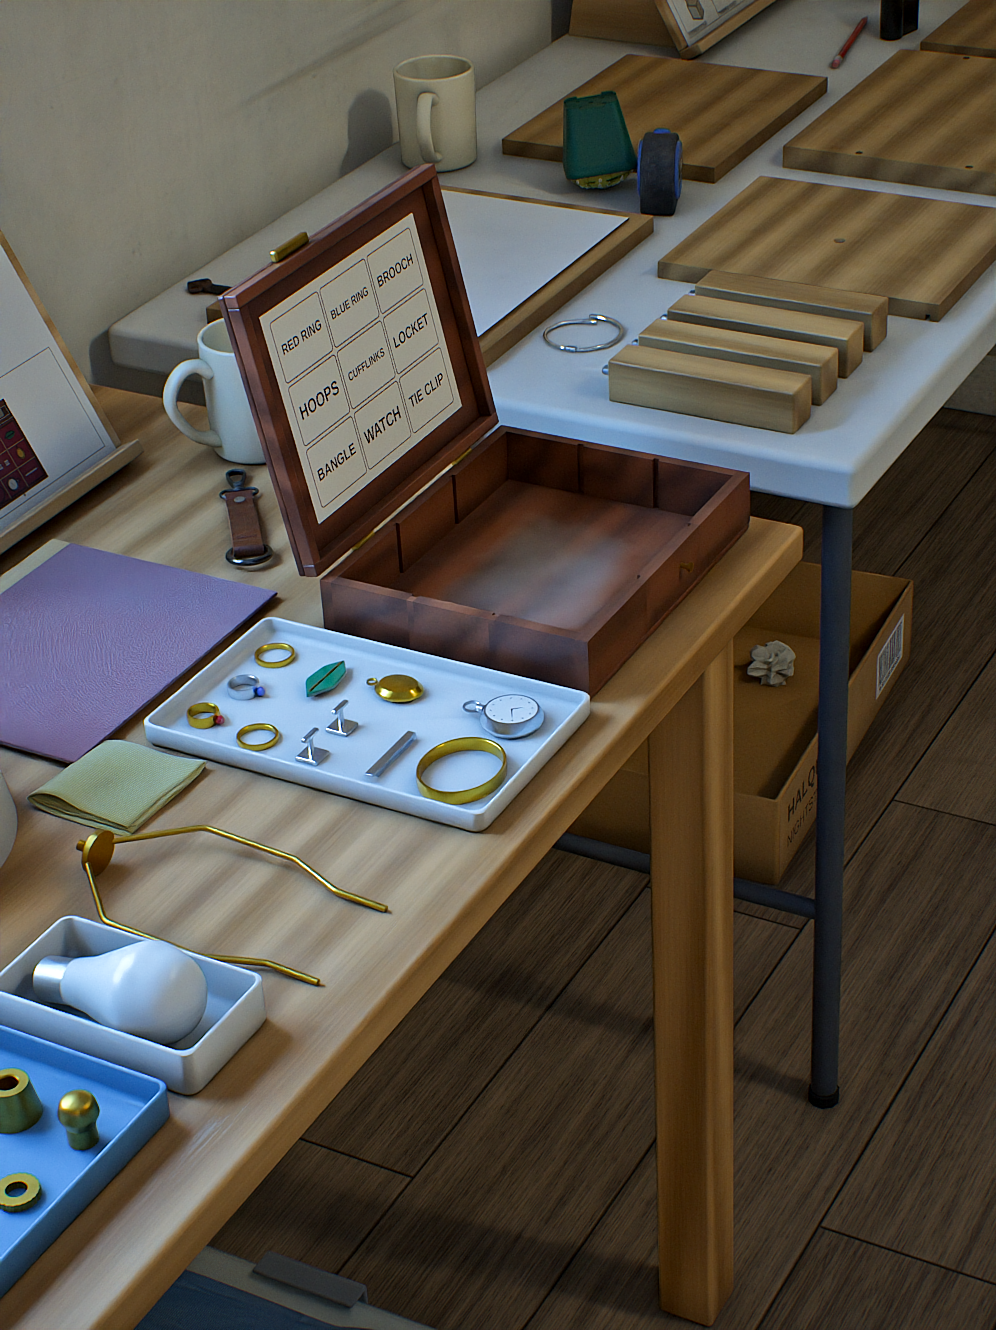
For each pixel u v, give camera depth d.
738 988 2.535
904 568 3.251
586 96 2.601
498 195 2.370
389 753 1.568
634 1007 2.517
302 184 2.465
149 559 1.822
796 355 1.981
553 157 2.485
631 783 2.691
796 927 2.616
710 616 1.711
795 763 2.870
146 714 1.640
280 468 1.656
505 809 1.526
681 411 1.980
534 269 2.203
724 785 1.886
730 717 1.866
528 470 1.875
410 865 1.481
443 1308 2.180
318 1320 1.902
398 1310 2.181
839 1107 2.375
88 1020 1.366
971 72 2.586
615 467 1.835
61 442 1.904
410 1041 2.490
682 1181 2.072
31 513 1.844
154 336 2.173
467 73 2.437
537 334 2.129
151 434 2.000
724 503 1.760
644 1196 2.286
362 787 1.531
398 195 1.756
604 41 2.808
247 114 2.355
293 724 1.613
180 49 2.240
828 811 2.201
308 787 1.557
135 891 1.473
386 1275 2.218
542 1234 2.251
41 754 1.595
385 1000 1.377
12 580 1.797
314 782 1.549
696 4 2.760
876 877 2.683
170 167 2.265
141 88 2.202
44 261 2.133
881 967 2.552
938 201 2.300
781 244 2.231
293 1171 2.338
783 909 2.287
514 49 2.791
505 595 1.738
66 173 2.134
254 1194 2.314
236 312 1.610
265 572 1.796
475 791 1.524
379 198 1.740
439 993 2.552
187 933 1.435
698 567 1.742
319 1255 2.243
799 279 2.161
